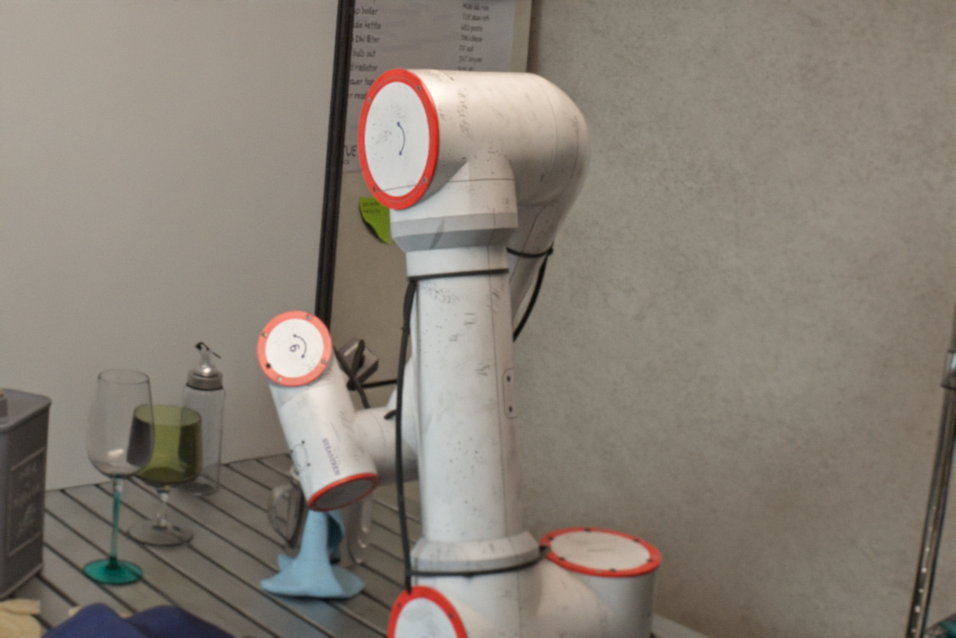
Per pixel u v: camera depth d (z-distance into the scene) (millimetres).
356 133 2499
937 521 1717
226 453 2233
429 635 1267
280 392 1590
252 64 2208
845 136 2265
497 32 2687
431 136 1299
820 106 2303
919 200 2158
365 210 2523
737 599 2373
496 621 1249
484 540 1272
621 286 2605
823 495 2259
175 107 2132
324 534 1810
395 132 1342
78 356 2064
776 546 2321
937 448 1723
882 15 2221
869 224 2224
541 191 1383
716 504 2420
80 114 2039
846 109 2266
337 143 2291
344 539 1869
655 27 2569
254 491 2126
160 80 2113
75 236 2048
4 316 1990
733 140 2432
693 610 2442
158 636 1549
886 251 2198
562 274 2715
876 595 2168
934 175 2140
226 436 2231
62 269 2039
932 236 2137
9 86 1971
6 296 1990
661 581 2500
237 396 2237
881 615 2158
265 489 2138
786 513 2311
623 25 2625
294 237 2280
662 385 2524
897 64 2197
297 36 2254
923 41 2163
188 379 2093
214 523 1990
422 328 1320
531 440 2755
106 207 2075
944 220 2123
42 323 2026
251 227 2229
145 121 2103
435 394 1303
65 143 2028
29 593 1709
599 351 2638
